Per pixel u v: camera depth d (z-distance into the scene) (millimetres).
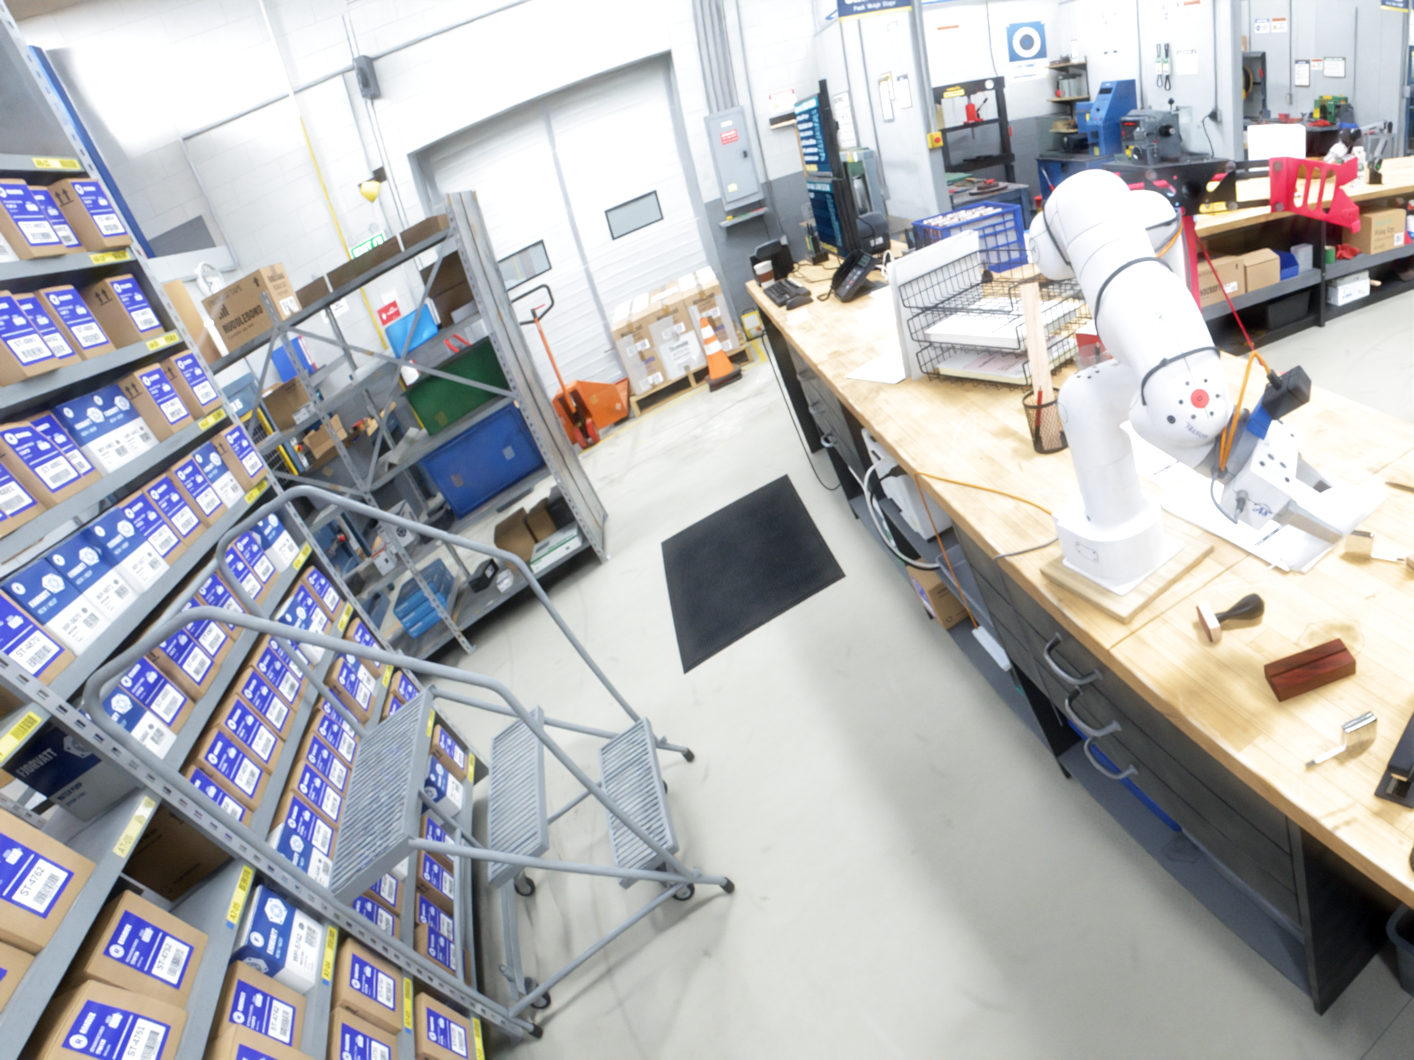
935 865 1481
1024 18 5508
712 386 3708
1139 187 2641
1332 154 3990
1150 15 5097
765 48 3781
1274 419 653
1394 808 687
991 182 4096
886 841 1508
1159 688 796
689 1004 1034
